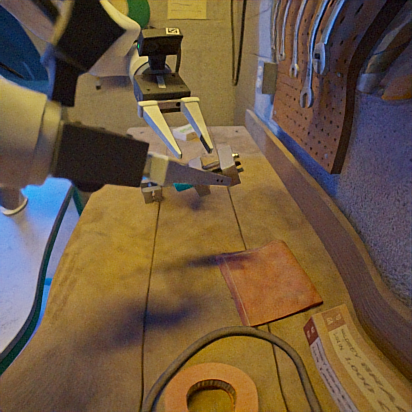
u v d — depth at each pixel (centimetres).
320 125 45.2
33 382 24.0
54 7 13.1
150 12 100.4
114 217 49.7
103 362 25.6
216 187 60.0
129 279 37.2
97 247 42.6
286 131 61.9
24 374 24.7
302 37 43.7
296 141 56.5
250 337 29.9
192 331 30.6
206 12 102.7
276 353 27.7
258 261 39.5
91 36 13.1
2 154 11.7
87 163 16.0
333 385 22.1
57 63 13.8
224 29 110.2
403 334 23.9
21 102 12.3
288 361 26.3
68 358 25.2
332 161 42.1
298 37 45.5
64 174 15.1
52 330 28.0
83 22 12.6
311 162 54.9
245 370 25.9
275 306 32.8
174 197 56.1
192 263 39.9
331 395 22.8
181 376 21.3
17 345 37.9
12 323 38.7
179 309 33.2
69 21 12.3
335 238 39.6
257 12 75.5
